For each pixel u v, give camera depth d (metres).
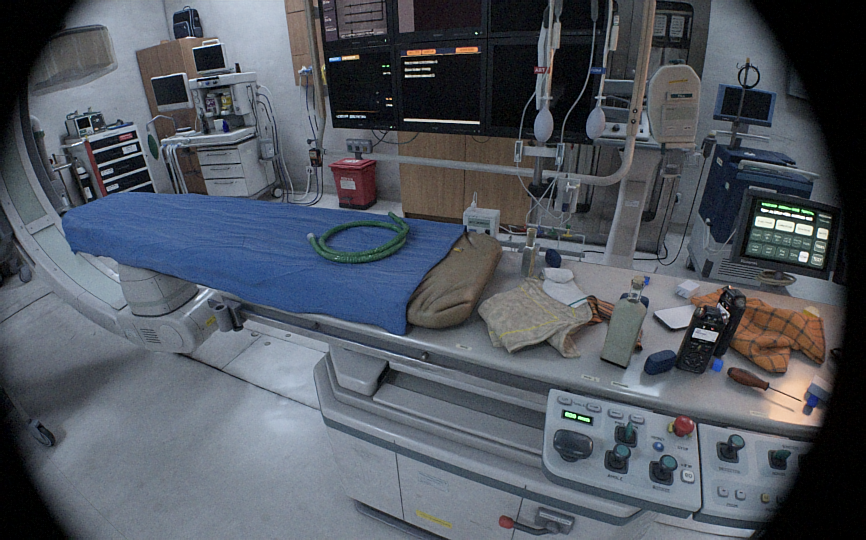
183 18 3.764
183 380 1.826
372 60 1.687
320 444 1.493
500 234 3.185
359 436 0.966
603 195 2.706
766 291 0.916
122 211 1.450
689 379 0.659
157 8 3.986
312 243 1.020
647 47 1.100
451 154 3.041
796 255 0.867
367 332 0.853
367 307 0.835
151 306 1.615
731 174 1.869
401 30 1.549
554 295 0.914
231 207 1.387
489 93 1.478
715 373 0.665
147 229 1.239
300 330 0.896
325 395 1.025
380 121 1.811
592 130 0.966
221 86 3.623
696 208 2.890
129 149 3.726
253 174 3.839
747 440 0.522
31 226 1.730
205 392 1.754
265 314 0.995
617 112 1.714
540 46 0.909
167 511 1.233
